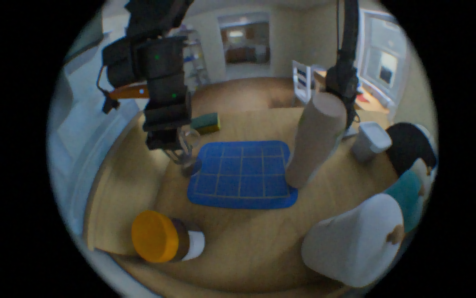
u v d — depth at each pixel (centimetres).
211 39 248.8
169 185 25.1
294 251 13.5
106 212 8.1
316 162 11.4
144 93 12.4
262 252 14.4
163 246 7.7
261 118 39.1
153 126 12.4
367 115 35.8
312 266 8.5
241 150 30.3
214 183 24.7
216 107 231.5
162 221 9.8
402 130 12.5
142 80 11.4
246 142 32.0
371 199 6.2
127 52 6.5
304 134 10.9
